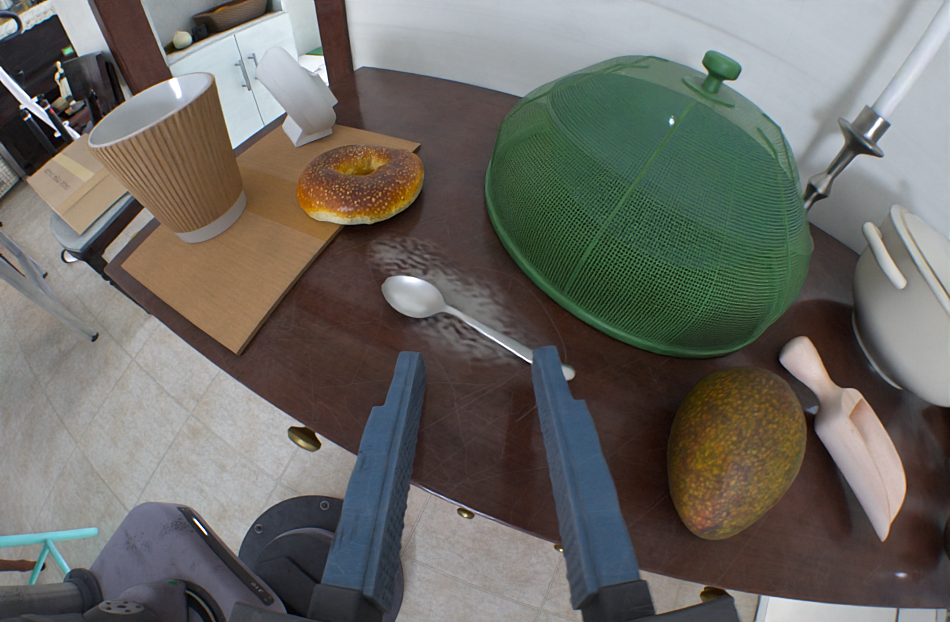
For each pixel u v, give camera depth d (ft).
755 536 0.479
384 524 0.304
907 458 0.535
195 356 3.405
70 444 2.540
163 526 0.958
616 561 0.251
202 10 2.984
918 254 0.467
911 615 0.777
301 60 4.817
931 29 0.294
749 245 0.518
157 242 0.759
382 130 1.095
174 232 0.725
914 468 0.515
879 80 0.586
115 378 3.096
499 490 0.537
